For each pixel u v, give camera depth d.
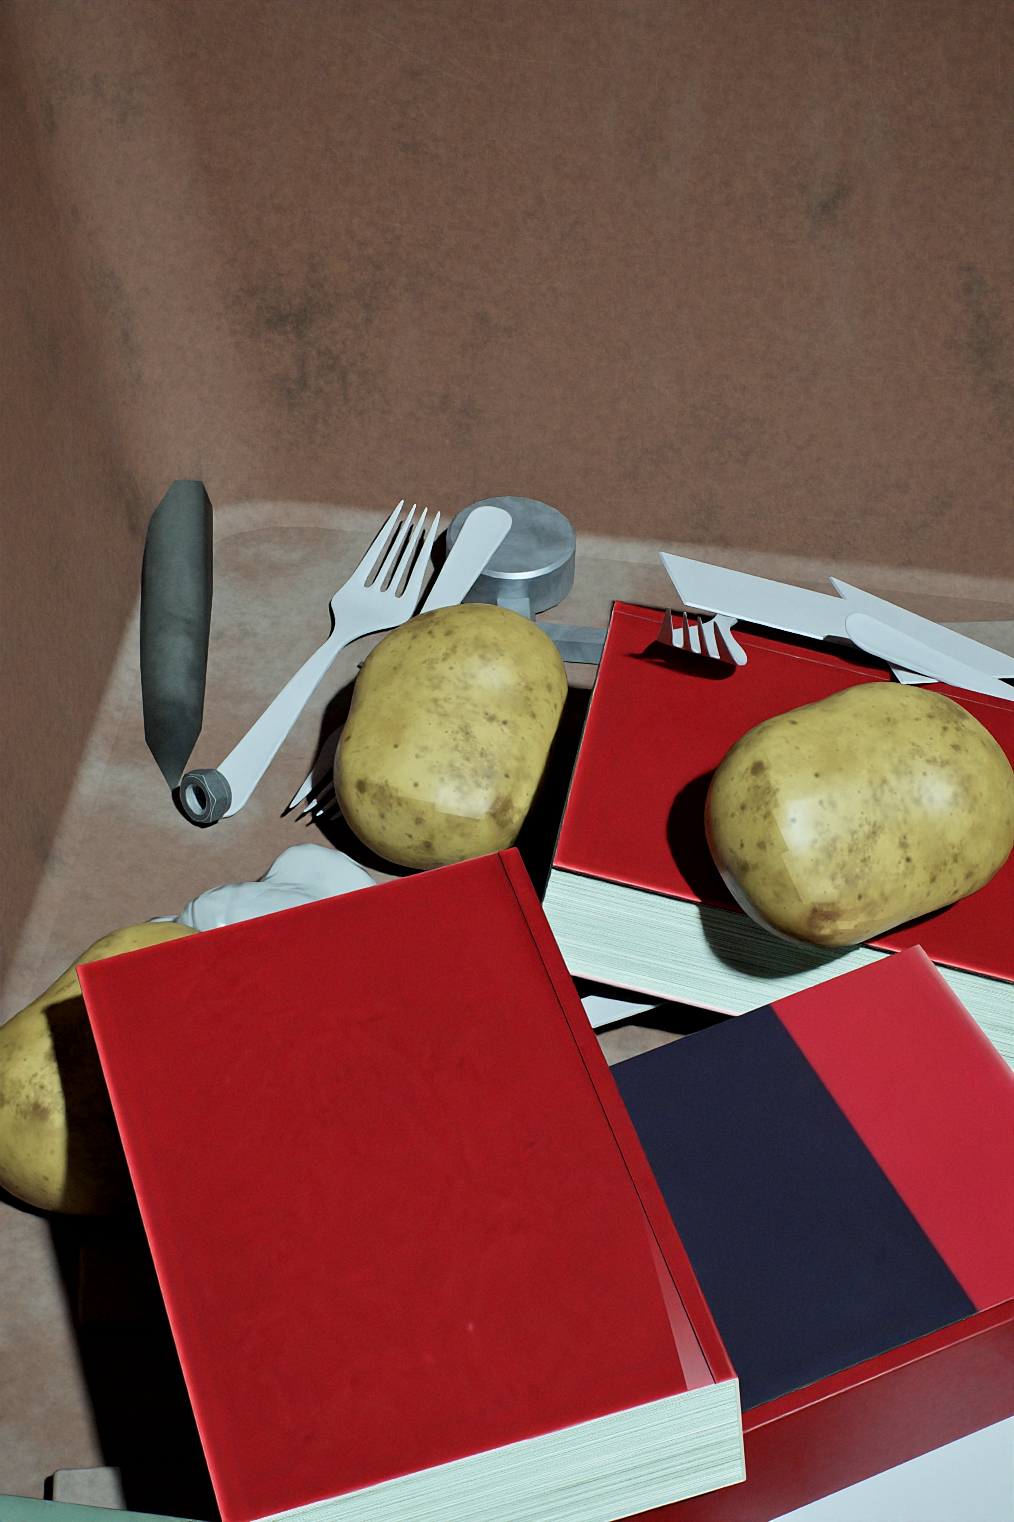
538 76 1.181
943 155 1.176
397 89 1.189
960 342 1.205
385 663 1.120
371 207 1.210
